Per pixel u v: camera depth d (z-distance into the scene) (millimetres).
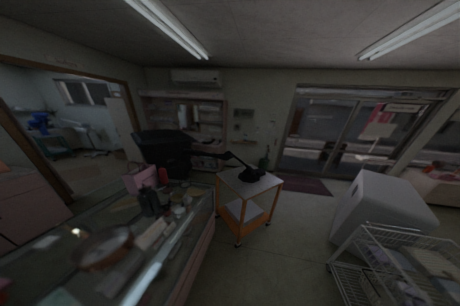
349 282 1033
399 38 960
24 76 2699
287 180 2520
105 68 1757
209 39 1241
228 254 1181
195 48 1324
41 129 2583
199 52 1413
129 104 2154
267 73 1984
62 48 1374
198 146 2318
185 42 1253
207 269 1063
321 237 1398
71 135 3223
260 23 971
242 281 1001
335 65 1701
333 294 959
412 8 761
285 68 1905
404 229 913
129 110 2208
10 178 989
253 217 1300
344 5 769
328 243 1337
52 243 521
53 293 391
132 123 2323
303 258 1185
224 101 2102
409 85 1762
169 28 1040
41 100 2954
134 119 2276
